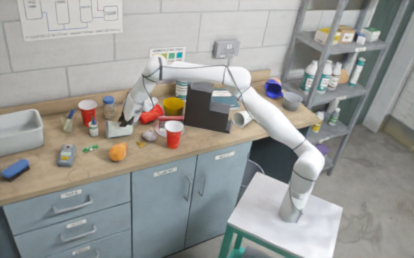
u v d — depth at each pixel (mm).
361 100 2447
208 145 1546
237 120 1730
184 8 1623
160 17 1588
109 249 1618
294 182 1276
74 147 1367
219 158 1637
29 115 1415
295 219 1375
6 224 1243
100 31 1477
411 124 3331
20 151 1333
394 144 3468
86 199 1352
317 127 2469
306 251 1279
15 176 1215
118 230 1569
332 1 2106
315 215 1438
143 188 1488
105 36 1505
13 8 1247
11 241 1303
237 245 1898
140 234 1674
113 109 1586
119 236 1598
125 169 1355
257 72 2105
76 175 1279
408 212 2664
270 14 1915
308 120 1854
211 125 1626
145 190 1502
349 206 2629
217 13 1735
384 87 3386
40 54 1402
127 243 1663
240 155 1714
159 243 1807
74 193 1299
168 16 1606
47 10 1313
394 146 3437
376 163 3148
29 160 1305
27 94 1473
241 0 1761
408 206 2722
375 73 2303
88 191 1333
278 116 1238
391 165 3156
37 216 1271
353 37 2184
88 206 1380
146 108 1322
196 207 1785
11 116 1371
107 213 1463
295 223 1386
